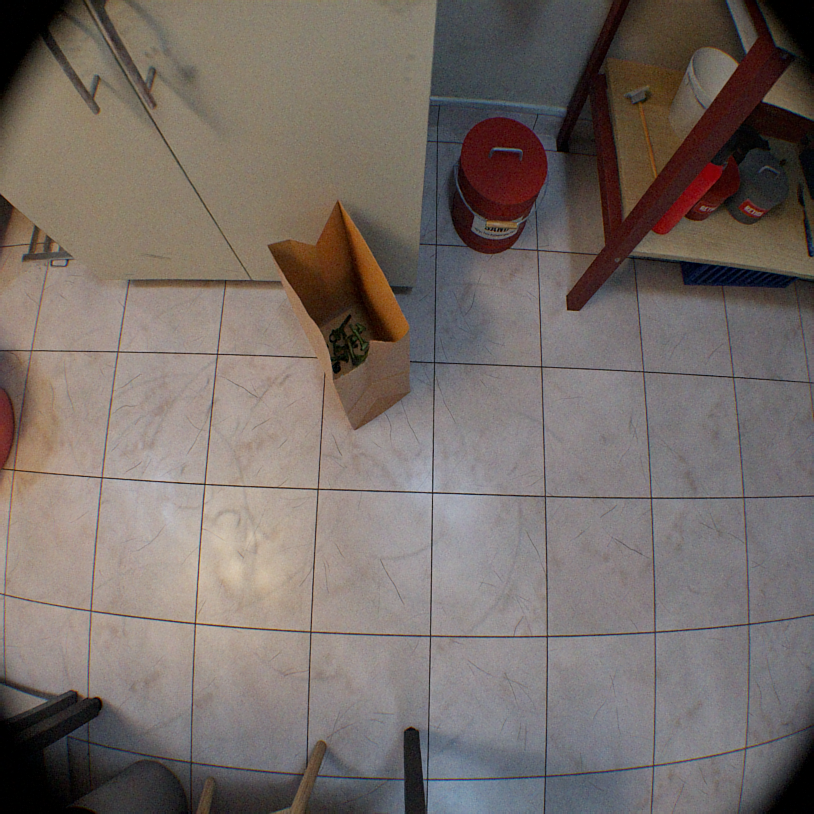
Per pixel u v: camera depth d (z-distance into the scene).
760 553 1.139
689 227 0.965
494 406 1.185
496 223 1.085
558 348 1.219
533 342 1.220
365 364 0.770
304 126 0.657
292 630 1.070
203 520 1.107
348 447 1.152
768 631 1.102
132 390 1.158
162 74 0.554
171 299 1.206
